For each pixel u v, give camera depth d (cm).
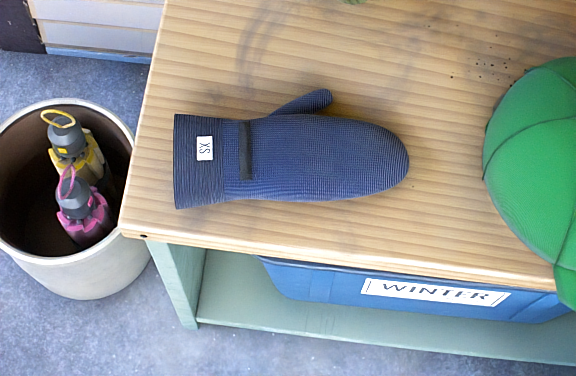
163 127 84.8
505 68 87.3
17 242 123.1
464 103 85.9
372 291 106.9
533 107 74.2
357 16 89.2
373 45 88.1
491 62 87.5
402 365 122.9
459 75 87.0
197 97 86.0
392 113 85.5
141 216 81.7
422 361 123.1
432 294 104.8
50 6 127.1
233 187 79.1
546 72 75.6
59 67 139.1
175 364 122.8
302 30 88.6
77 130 107.9
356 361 123.0
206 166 78.9
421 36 88.5
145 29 130.8
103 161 118.8
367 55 87.7
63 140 107.2
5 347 123.3
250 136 80.0
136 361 122.9
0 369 122.2
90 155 112.6
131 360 122.9
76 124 108.0
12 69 139.0
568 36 88.7
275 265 94.2
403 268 81.5
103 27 131.5
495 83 86.7
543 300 99.9
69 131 107.2
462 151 84.1
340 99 85.9
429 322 118.5
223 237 81.1
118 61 139.4
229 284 120.2
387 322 118.5
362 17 89.2
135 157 83.7
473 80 86.8
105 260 112.4
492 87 86.5
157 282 126.9
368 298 112.2
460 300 106.6
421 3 89.9
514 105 76.4
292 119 81.4
